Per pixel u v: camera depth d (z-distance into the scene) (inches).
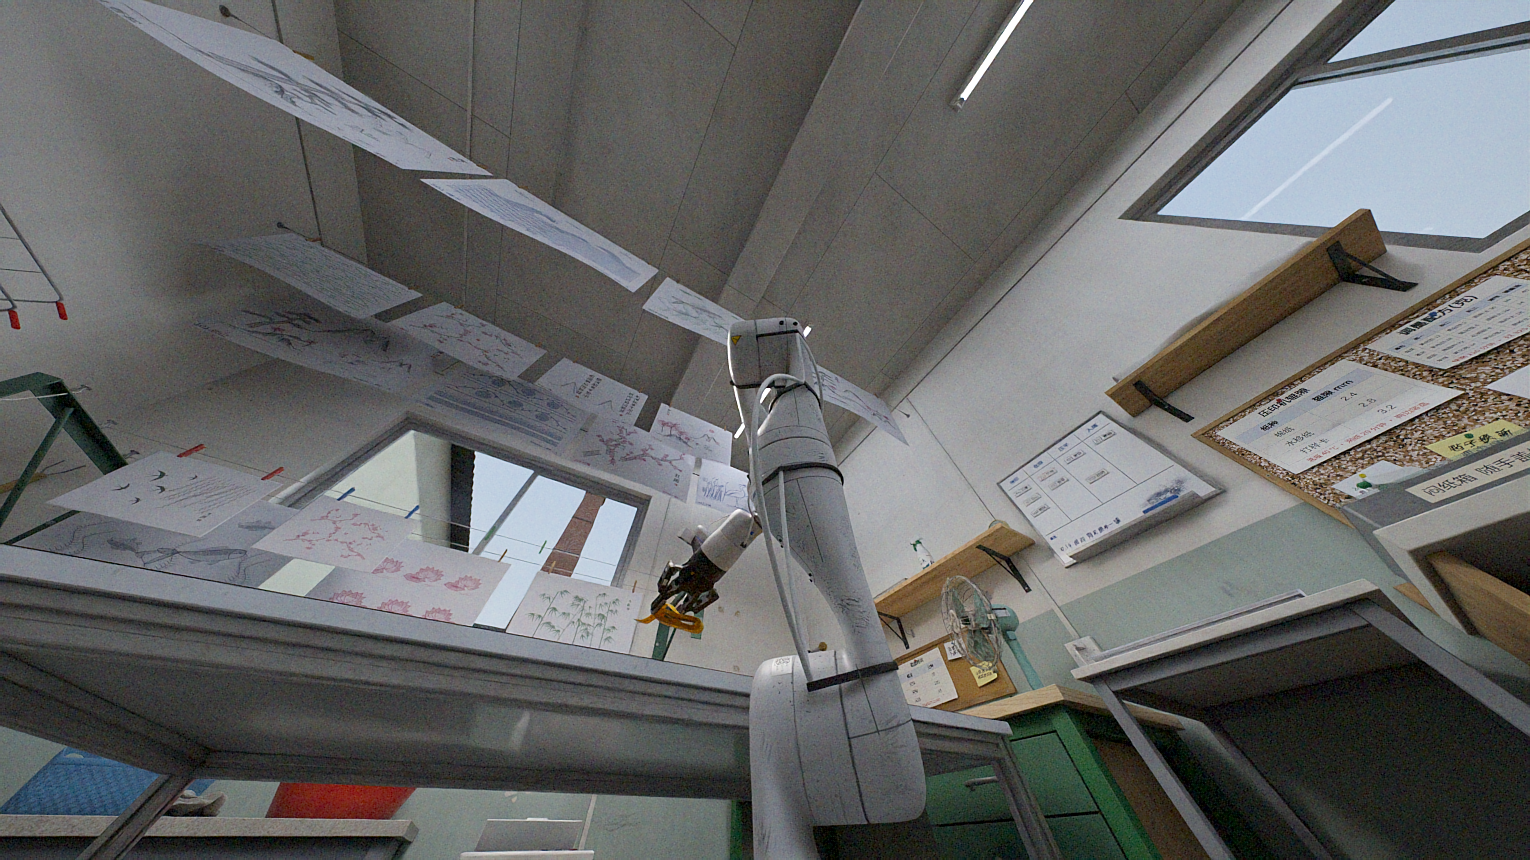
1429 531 19.16
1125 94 69.49
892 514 88.45
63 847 27.59
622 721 23.73
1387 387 34.73
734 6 61.50
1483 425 30.07
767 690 8.75
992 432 72.48
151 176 50.06
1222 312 42.39
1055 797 27.74
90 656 11.58
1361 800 28.77
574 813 53.02
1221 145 58.54
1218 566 39.95
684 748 29.77
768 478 12.18
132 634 11.68
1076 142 74.08
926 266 89.21
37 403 49.04
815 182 70.45
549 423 82.17
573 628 64.21
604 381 85.72
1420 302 34.89
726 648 83.65
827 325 98.68
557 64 65.61
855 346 102.88
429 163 50.68
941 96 69.24
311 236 72.45
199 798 32.16
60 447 51.58
